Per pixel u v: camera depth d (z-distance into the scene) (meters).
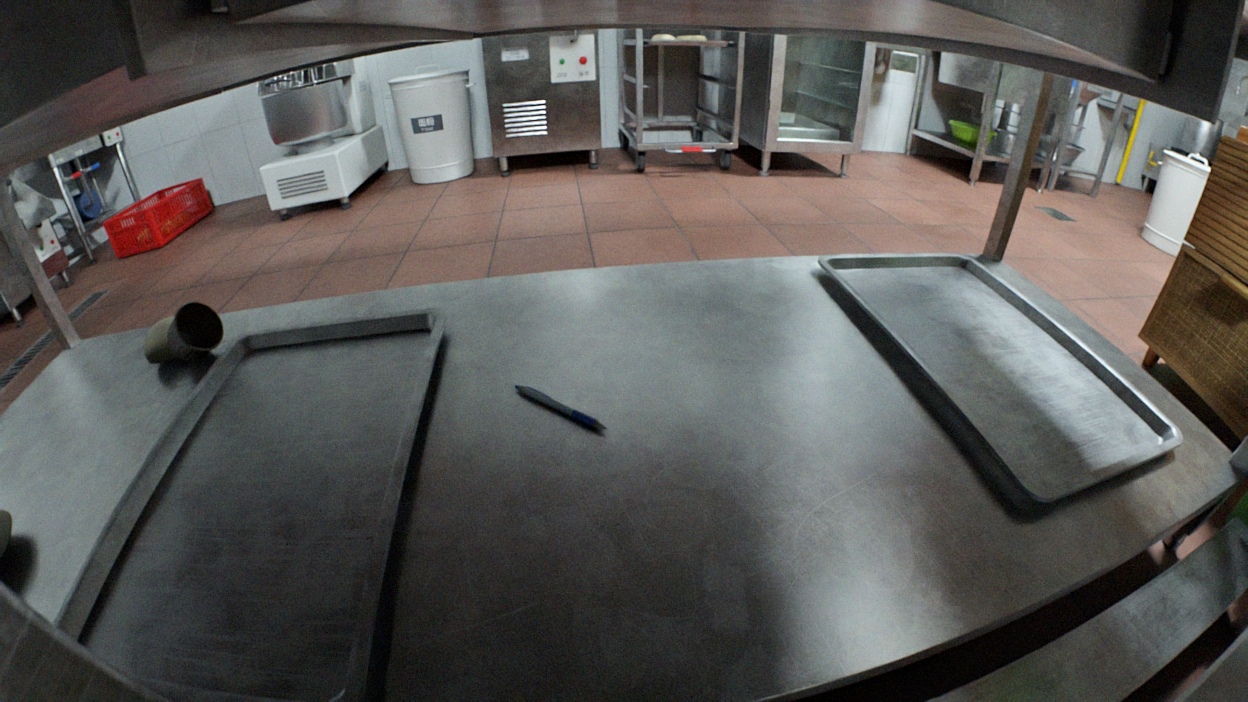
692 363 0.656
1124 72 0.155
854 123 1.970
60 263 1.533
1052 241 1.645
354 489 0.481
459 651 0.351
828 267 0.838
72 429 0.539
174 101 0.484
